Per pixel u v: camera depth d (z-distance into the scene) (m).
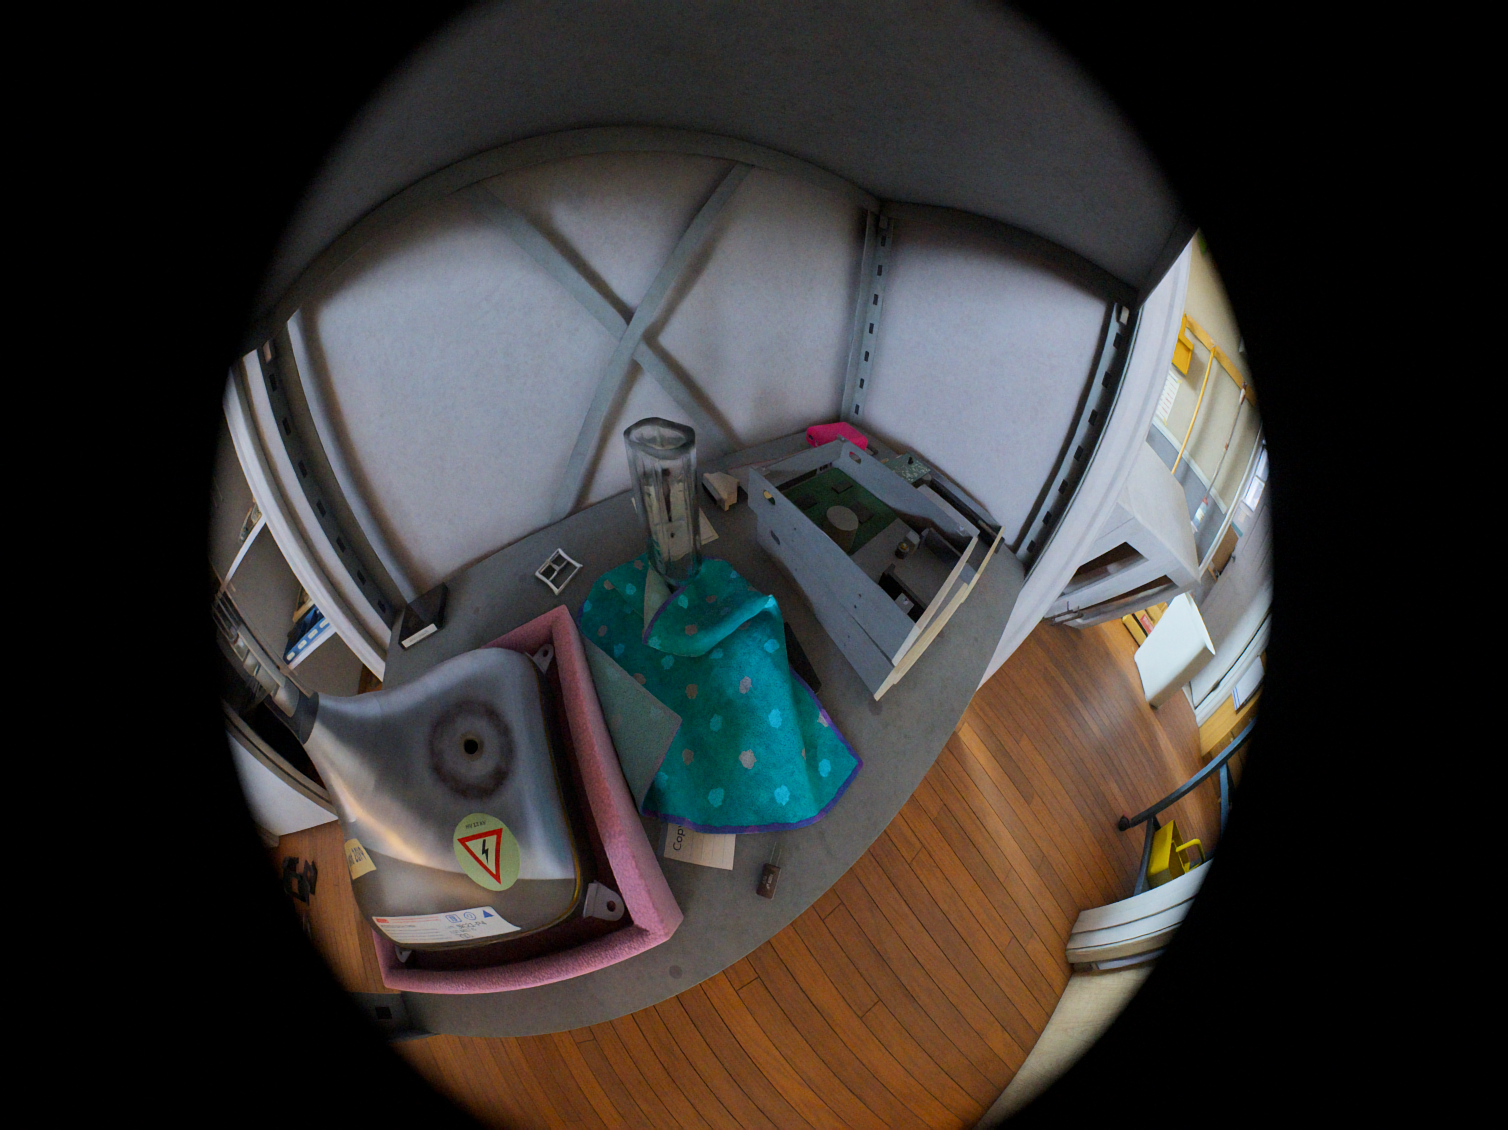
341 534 0.148
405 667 0.204
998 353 0.305
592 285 0.262
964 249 0.274
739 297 0.369
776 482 0.316
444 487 0.262
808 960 0.378
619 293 0.285
